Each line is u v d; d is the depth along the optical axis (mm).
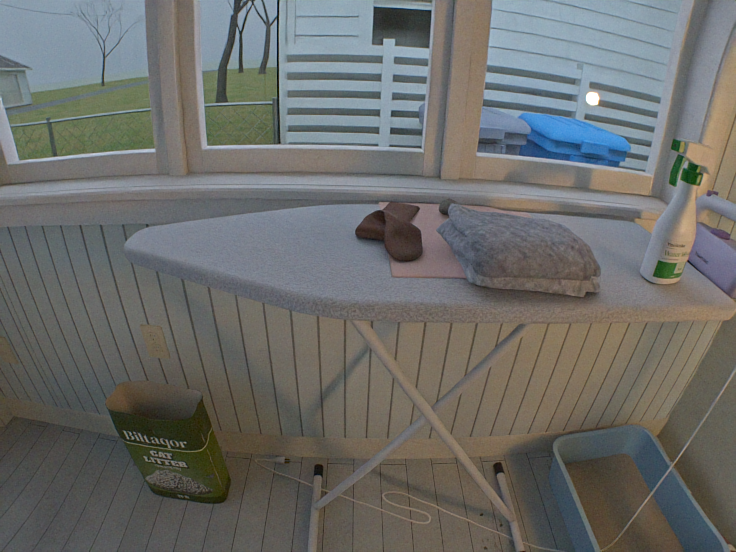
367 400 1134
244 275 533
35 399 1160
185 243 611
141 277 923
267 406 1141
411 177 905
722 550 794
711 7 696
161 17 702
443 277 552
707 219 845
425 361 1065
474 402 1150
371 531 1037
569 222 776
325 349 1038
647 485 1092
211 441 994
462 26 741
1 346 1030
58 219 826
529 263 493
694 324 1045
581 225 767
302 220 708
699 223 681
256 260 571
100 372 1082
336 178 874
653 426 1274
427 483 1186
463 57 772
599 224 782
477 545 997
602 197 884
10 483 987
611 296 528
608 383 1143
